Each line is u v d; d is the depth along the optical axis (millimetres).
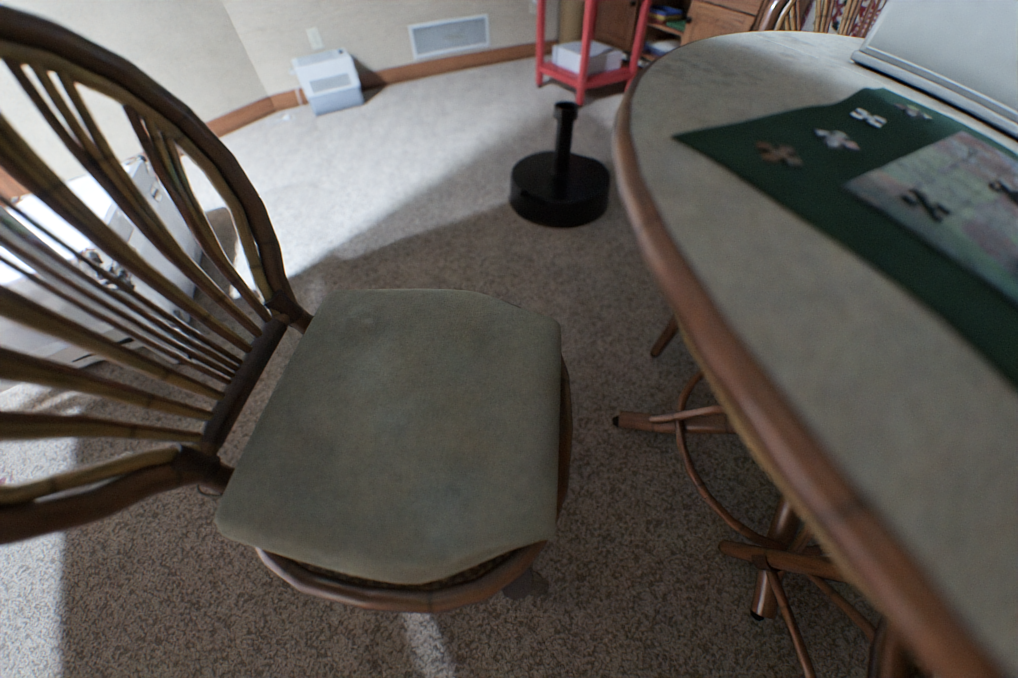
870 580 103
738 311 156
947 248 179
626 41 2105
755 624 635
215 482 359
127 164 1062
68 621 612
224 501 337
